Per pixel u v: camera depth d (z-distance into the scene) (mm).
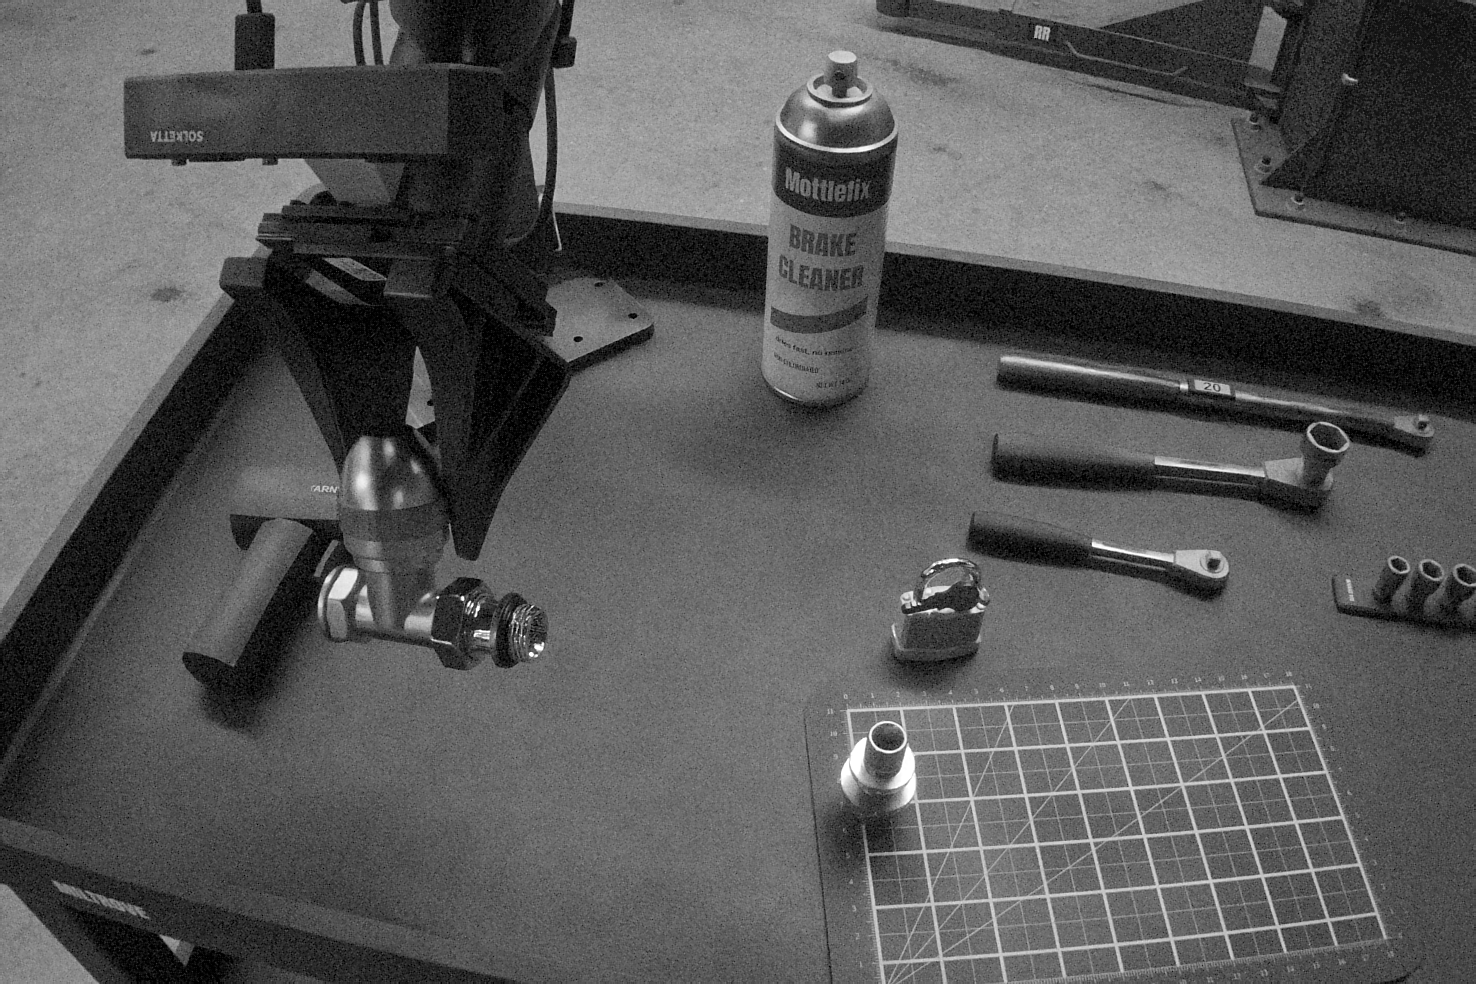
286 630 613
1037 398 747
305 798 547
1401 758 571
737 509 678
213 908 459
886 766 508
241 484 630
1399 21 2163
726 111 2663
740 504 681
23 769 548
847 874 527
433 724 578
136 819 534
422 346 395
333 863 525
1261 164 2537
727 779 562
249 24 349
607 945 505
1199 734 579
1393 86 2262
